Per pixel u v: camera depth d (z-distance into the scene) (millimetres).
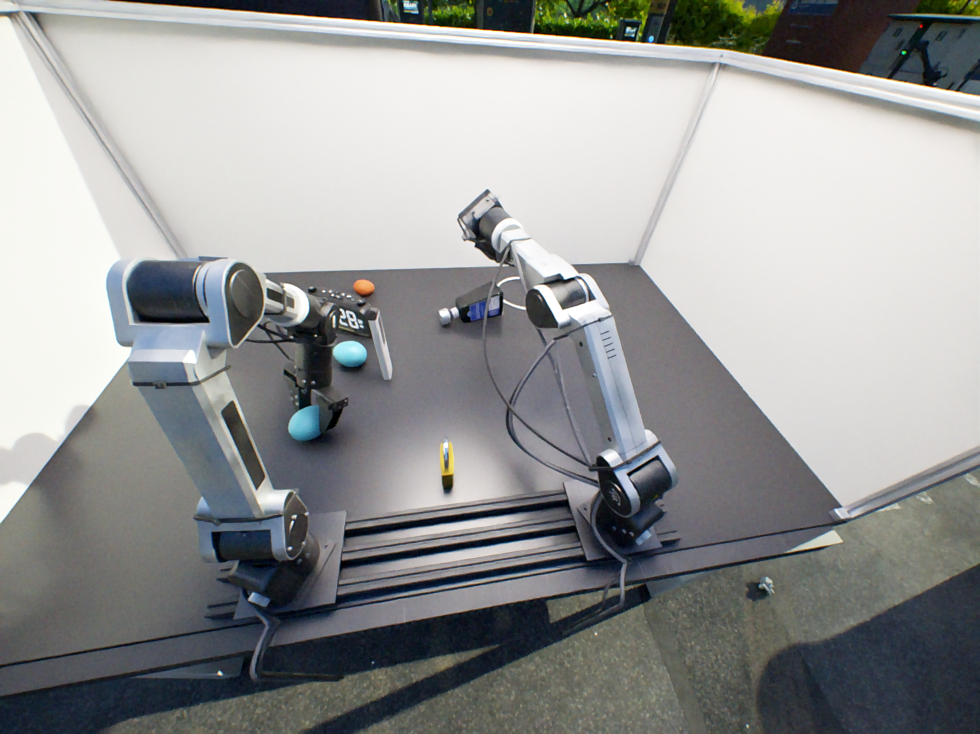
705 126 886
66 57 658
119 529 539
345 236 992
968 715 1053
